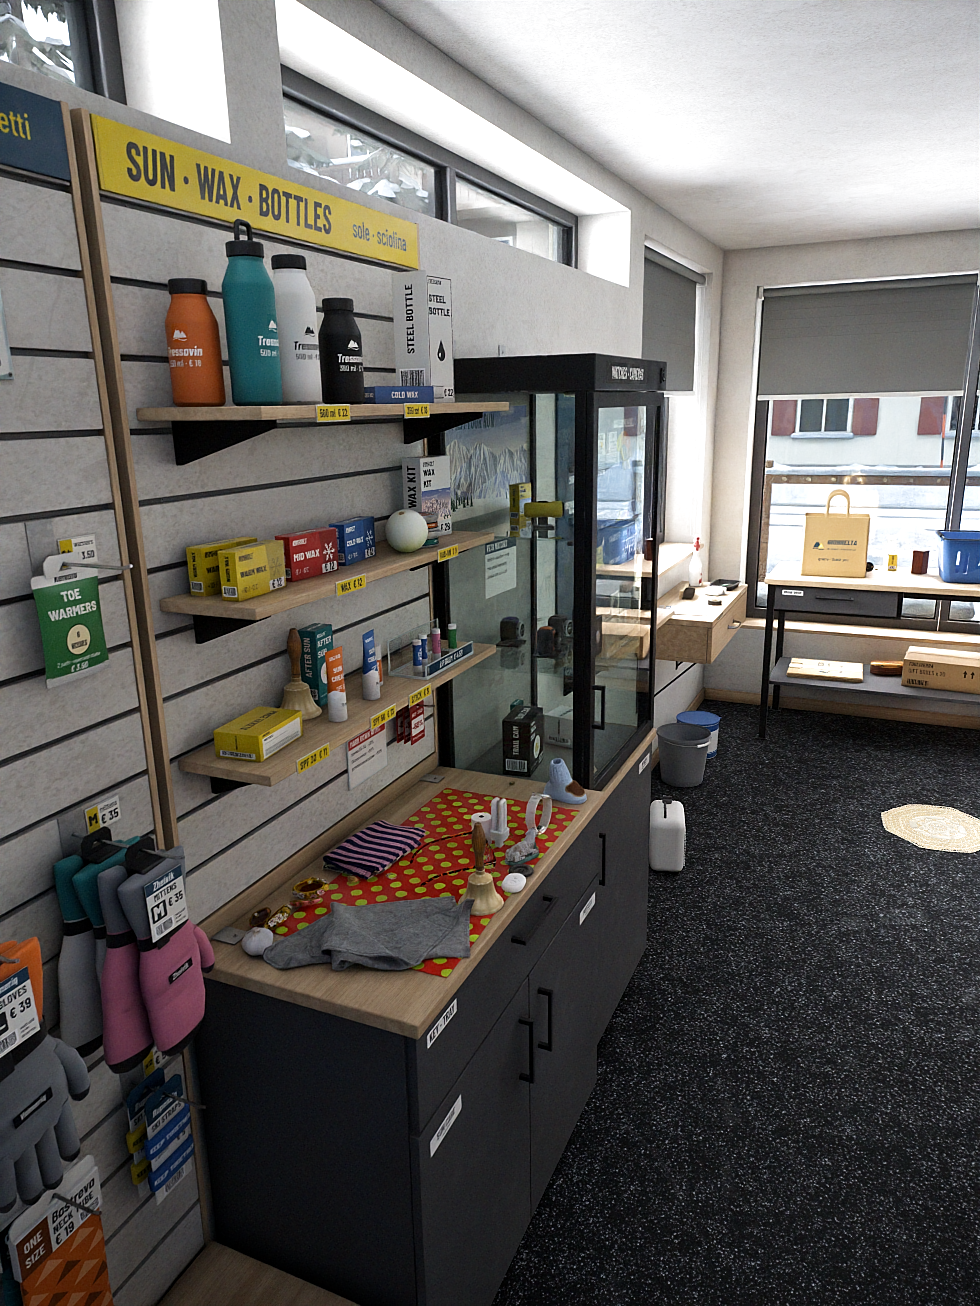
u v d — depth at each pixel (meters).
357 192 1.808
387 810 2.075
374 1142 1.461
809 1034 2.621
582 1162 2.197
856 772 4.426
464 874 1.785
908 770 4.440
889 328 4.731
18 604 1.182
